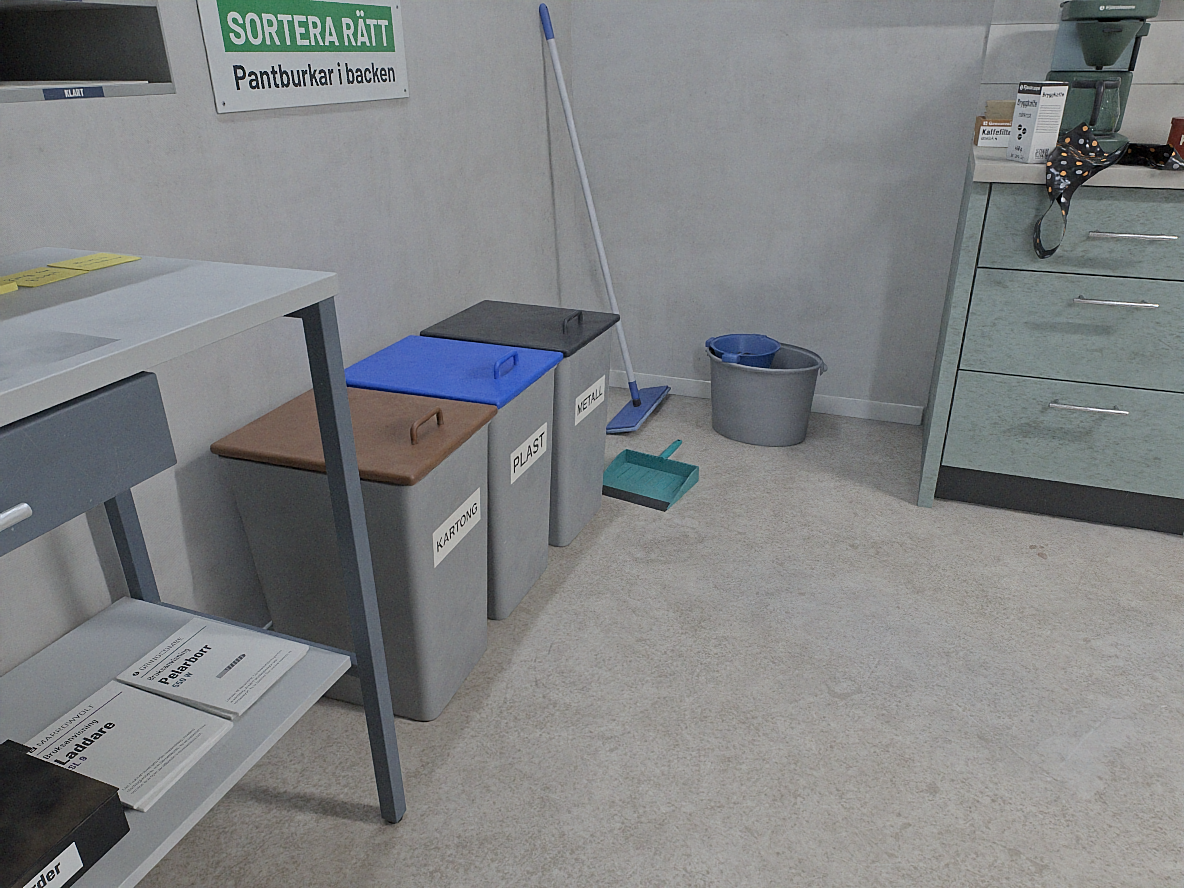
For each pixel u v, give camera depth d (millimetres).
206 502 1560
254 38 1502
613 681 1688
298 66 1613
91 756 1047
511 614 1894
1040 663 1724
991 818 1377
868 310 2753
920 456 2612
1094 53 2010
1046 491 2253
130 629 1301
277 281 979
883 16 2415
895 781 1449
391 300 2018
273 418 1534
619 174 2871
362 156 1840
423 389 1661
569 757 1506
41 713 1135
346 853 1329
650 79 2713
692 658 1750
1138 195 1860
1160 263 1895
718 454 2640
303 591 1532
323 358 1040
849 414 2901
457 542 1541
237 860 1319
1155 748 1512
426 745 1536
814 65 2527
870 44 2454
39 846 867
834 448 2671
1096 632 1814
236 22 1460
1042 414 2113
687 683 1680
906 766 1479
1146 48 2223
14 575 1232
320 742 1545
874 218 2636
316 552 1474
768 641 1798
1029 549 2119
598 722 1584
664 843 1340
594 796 1426
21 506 646
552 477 2057
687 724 1577
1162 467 2061
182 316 849
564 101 2587
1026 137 1923
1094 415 2070
